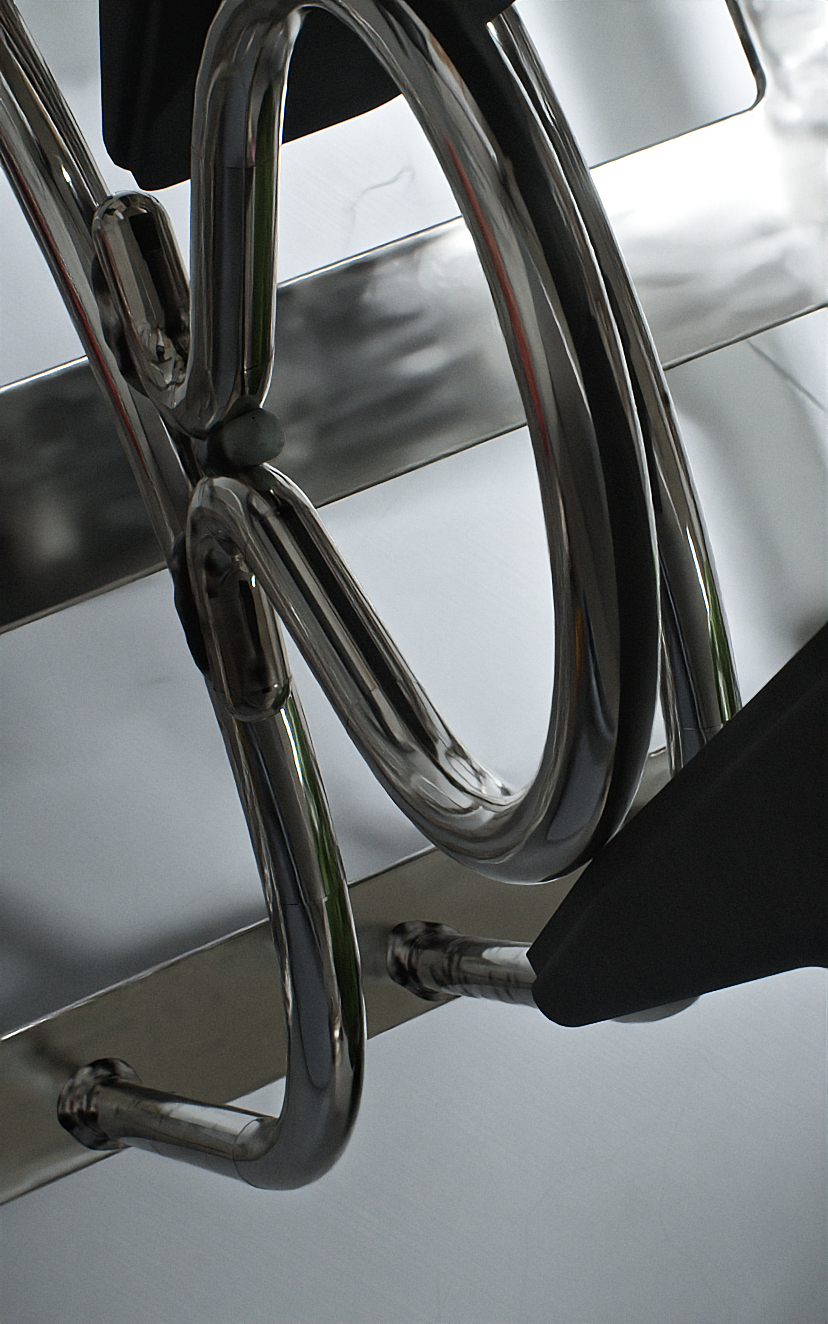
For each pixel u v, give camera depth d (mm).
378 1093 231
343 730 231
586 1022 121
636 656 103
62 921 224
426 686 233
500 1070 234
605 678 103
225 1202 227
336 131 232
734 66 242
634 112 240
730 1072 240
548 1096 235
